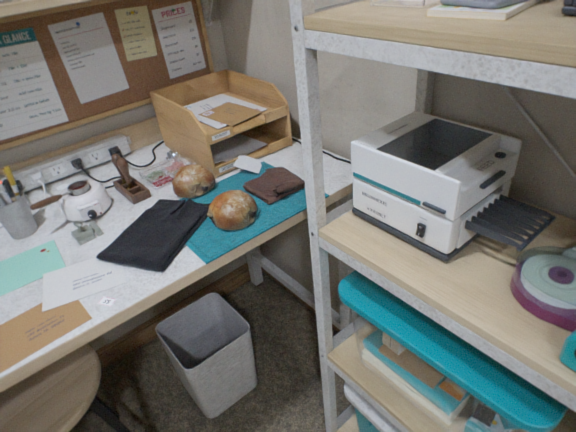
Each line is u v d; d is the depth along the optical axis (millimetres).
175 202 968
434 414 813
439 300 585
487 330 536
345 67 975
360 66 938
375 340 907
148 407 1396
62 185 1112
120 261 805
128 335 1553
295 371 1455
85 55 1090
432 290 601
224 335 1505
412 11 499
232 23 1252
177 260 809
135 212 967
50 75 1057
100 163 1205
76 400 909
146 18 1148
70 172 1135
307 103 613
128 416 1376
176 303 1651
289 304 1714
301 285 1528
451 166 591
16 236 916
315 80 602
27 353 654
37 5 813
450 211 587
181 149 1161
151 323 1598
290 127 1145
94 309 721
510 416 582
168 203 967
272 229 871
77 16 1044
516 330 531
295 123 1225
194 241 846
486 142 639
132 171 1142
